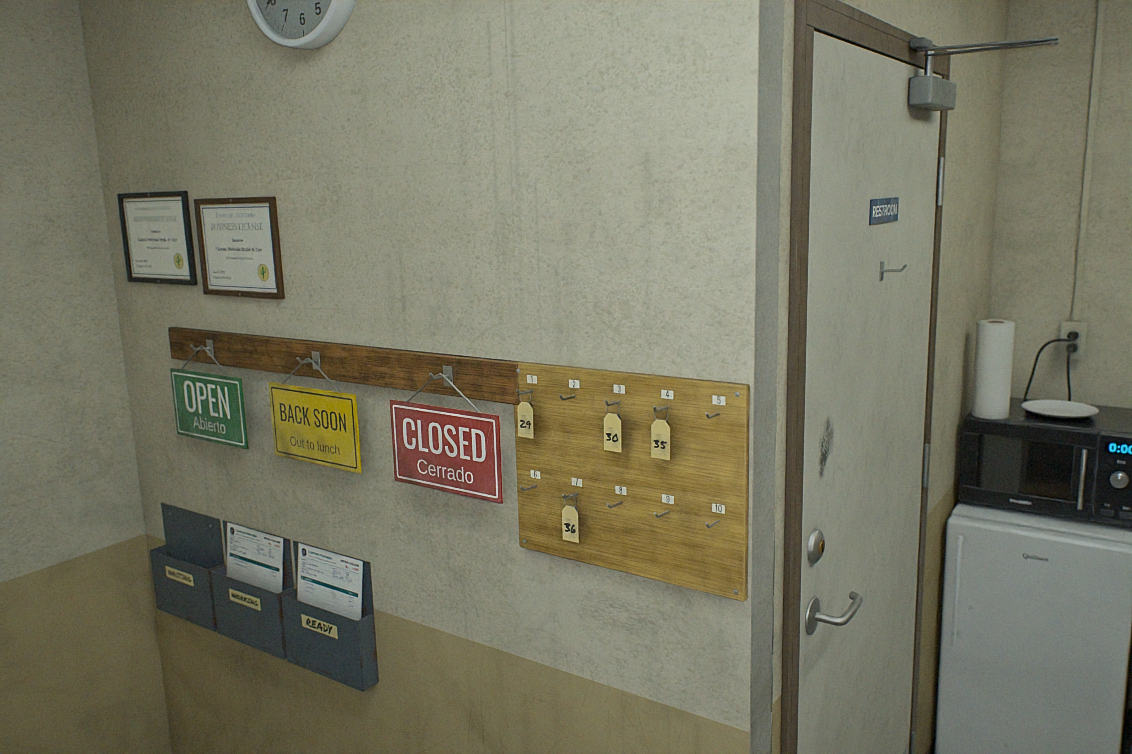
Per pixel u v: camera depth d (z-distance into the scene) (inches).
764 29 52.76
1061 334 113.03
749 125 53.32
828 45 60.69
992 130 109.88
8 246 86.58
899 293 80.70
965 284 104.92
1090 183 109.47
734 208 54.74
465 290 67.99
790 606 63.70
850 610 68.18
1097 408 109.02
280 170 77.41
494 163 64.39
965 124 97.67
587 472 63.70
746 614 59.17
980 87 102.19
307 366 78.82
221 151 81.46
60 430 92.06
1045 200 112.75
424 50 66.20
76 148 90.97
